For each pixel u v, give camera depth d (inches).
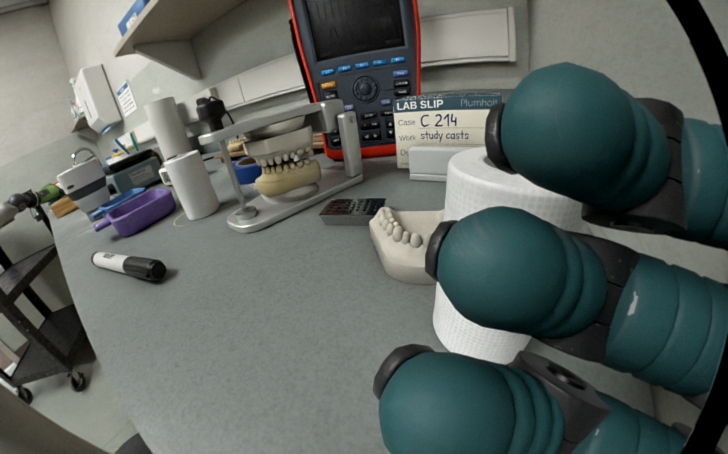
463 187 2.41
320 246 7.13
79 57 43.54
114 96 42.81
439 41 13.33
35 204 26.98
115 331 5.63
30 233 52.50
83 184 15.22
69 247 13.13
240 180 14.31
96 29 33.79
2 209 21.87
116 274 8.38
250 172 13.79
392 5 9.18
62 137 55.99
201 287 6.61
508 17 10.23
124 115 44.43
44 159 52.94
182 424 3.41
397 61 10.49
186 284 6.88
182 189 10.35
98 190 16.44
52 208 24.28
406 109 8.94
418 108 8.67
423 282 4.97
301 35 10.77
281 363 4.19
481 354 3.09
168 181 19.17
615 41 2.98
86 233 14.74
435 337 3.94
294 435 3.09
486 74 13.66
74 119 53.68
